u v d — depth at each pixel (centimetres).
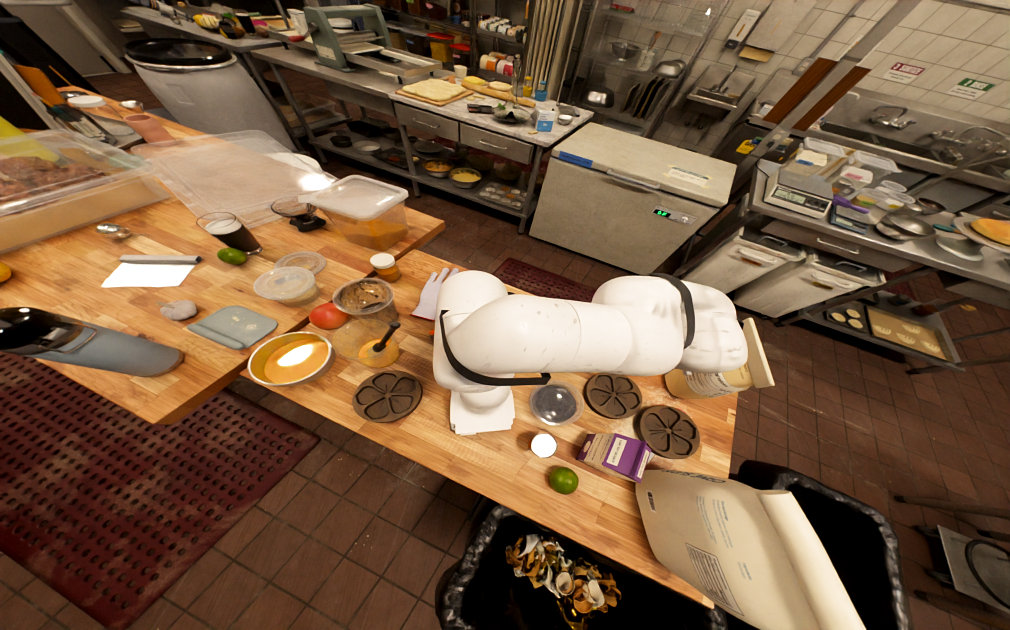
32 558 96.7
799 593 32.7
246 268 79.5
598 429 66.8
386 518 115.2
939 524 139.9
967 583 118.7
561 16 228.9
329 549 107.8
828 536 77.7
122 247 78.6
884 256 138.0
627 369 25.0
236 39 185.2
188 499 110.3
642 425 65.5
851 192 150.3
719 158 274.6
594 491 59.2
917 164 224.2
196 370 61.9
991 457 165.2
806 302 177.0
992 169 239.2
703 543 41.1
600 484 60.1
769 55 241.9
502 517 61.3
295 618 96.7
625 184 159.6
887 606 62.3
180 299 71.4
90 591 93.8
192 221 87.4
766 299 187.2
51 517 102.8
